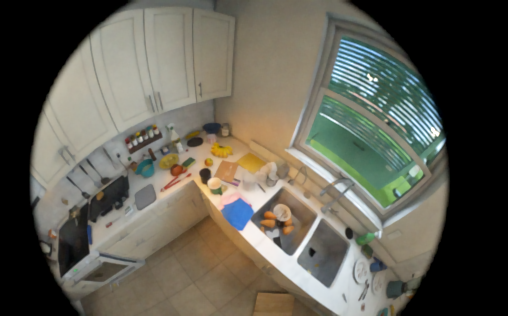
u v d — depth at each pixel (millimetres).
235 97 922
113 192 641
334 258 619
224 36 469
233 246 1367
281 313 765
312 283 434
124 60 237
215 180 789
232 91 900
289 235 848
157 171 892
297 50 361
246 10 277
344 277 415
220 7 302
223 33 444
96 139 369
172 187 803
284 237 838
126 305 535
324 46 279
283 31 312
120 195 638
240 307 859
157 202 721
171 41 326
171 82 540
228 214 688
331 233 698
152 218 797
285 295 921
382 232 398
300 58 387
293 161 862
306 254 739
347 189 523
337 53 279
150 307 655
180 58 452
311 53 327
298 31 267
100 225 494
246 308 851
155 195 734
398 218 299
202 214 1384
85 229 417
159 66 409
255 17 305
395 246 305
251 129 1016
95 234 435
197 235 1416
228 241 1405
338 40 211
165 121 935
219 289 997
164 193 764
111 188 661
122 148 742
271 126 842
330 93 453
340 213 682
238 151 1106
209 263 1199
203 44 454
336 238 671
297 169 863
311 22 184
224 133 1213
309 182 810
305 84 476
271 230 876
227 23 382
